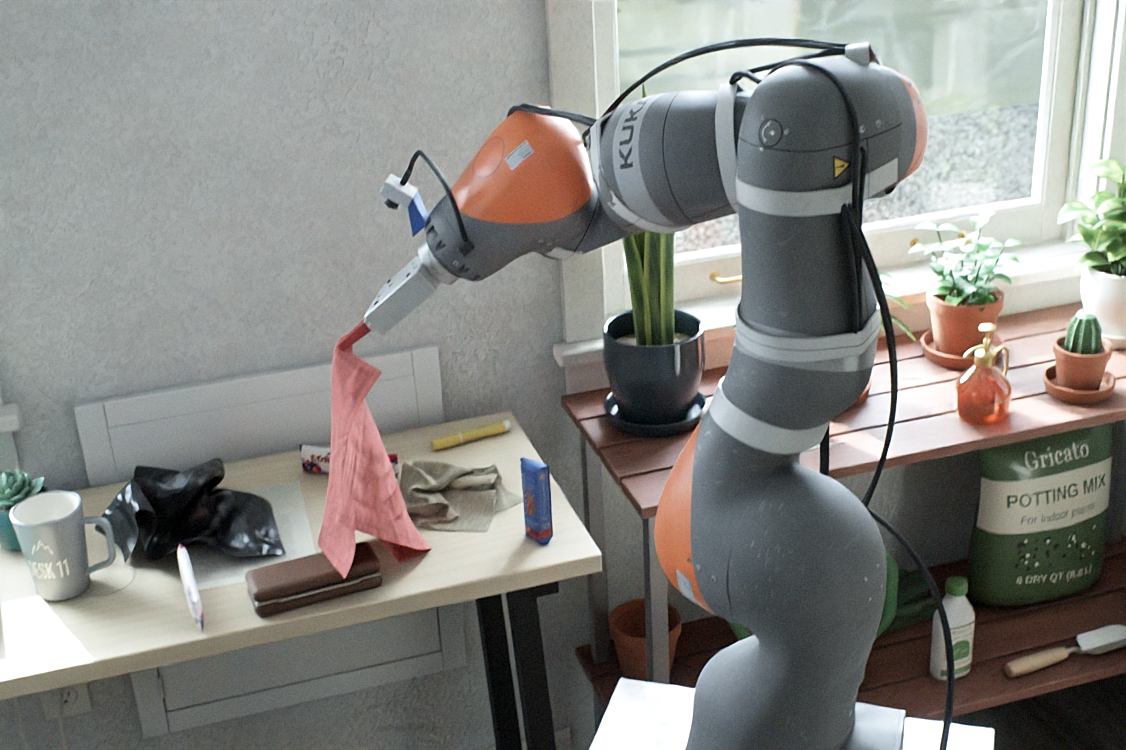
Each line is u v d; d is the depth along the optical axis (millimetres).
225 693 2371
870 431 2173
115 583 1918
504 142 1629
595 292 2288
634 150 1494
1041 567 2521
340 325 2201
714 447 1479
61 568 1862
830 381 1417
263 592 1819
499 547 1954
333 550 1867
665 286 2135
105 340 2102
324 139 2083
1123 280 2331
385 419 2265
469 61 2101
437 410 2285
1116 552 2711
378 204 2144
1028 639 2489
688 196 1489
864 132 1341
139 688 2321
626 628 2467
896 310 2474
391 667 2448
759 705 1521
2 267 2019
